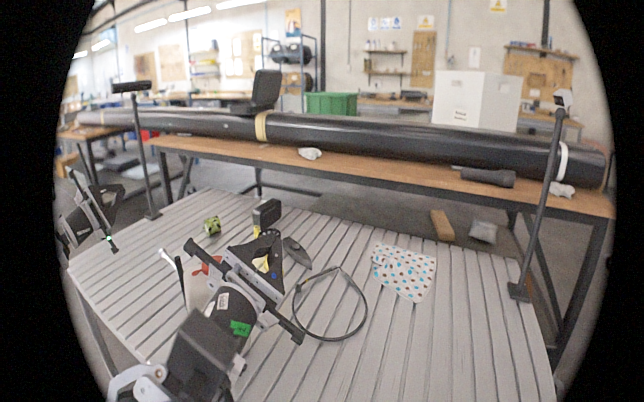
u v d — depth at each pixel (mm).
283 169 1334
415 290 720
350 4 4986
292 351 558
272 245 352
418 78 4876
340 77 5471
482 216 2941
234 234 969
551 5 3668
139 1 6964
